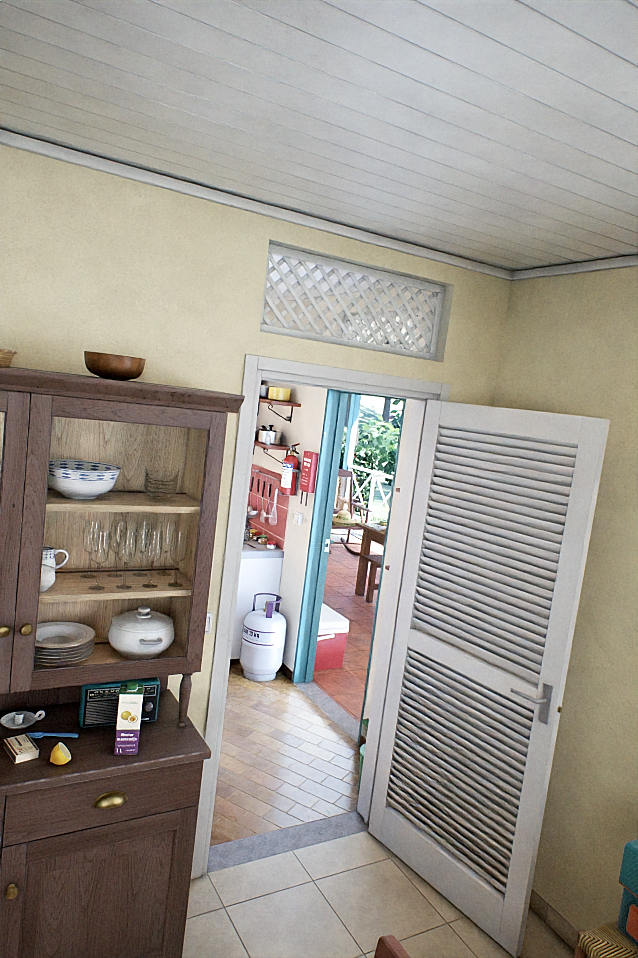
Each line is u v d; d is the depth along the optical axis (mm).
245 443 2604
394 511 3848
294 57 1381
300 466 4848
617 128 1526
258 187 2298
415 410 3139
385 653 3257
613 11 1108
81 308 2250
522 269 3056
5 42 1483
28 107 1846
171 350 2419
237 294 2505
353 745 4037
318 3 1183
